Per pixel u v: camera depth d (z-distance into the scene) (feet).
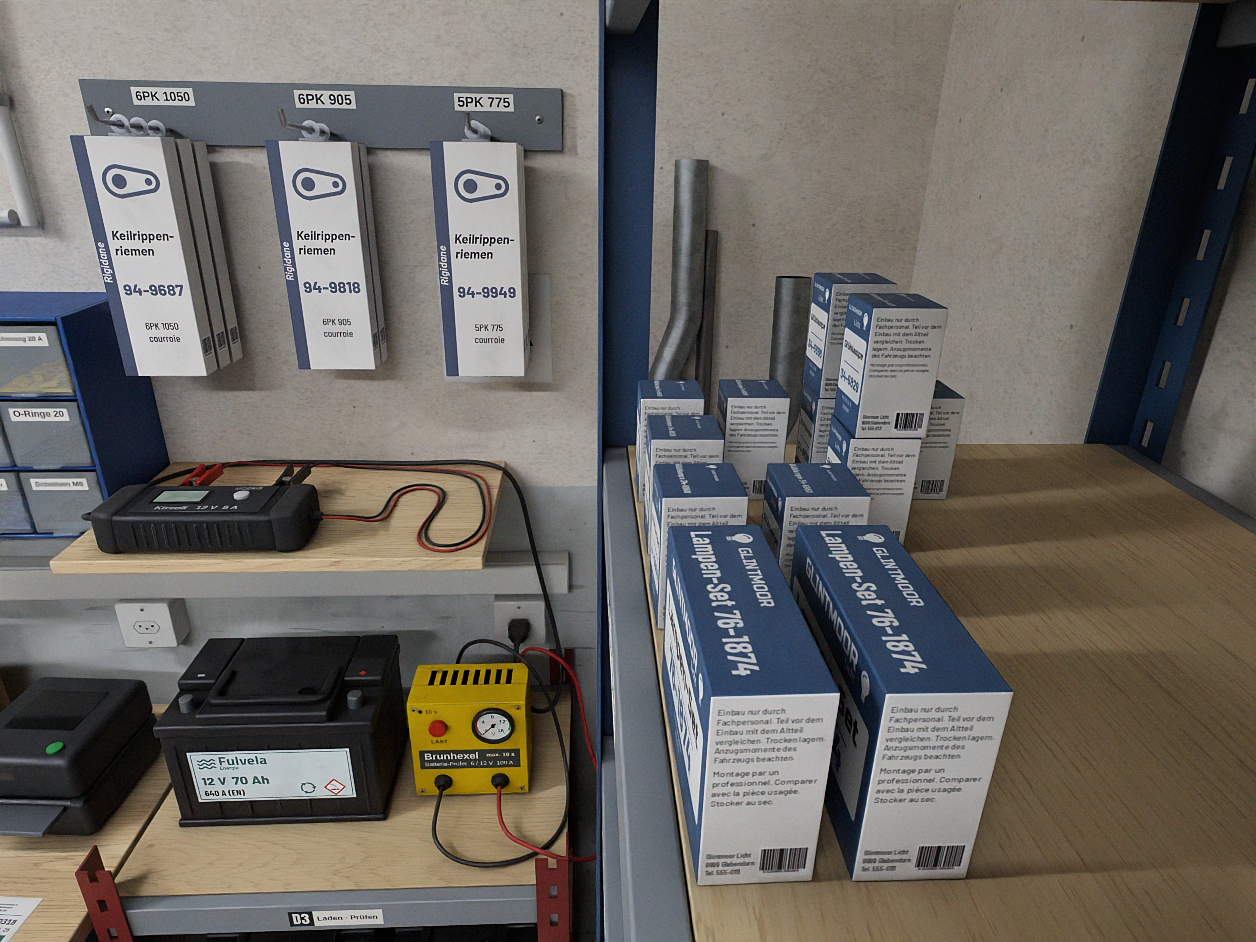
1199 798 0.990
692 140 3.408
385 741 3.588
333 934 3.636
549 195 3.469
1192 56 1.779
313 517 3.130
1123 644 1.290
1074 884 0.873
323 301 3.272
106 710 3.664
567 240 3.548
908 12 3.254
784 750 0.792
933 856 0.859
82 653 4.282
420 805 3.630
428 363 3.740
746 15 3.231
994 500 1.797
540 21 3.204
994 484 1.880
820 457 1.736
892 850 0.853
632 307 1.943
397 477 3.736
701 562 0.997
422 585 4.065
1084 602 1.406
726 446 1.723
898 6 3.244
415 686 3.557
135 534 2.980
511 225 3.066
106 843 3.527
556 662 4.394
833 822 0.933
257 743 3.343
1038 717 1.124
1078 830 0.941
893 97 3.379
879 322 1.376
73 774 3.401
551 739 4.037
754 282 3.662
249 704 3.338
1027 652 1.266
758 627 0.868
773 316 3.630
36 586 3.962
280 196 3.108
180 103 3.223
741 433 1.712
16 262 3.474
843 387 1.522
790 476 1.294
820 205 3.540
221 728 3.290
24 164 3.322
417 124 3.297
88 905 3.082
